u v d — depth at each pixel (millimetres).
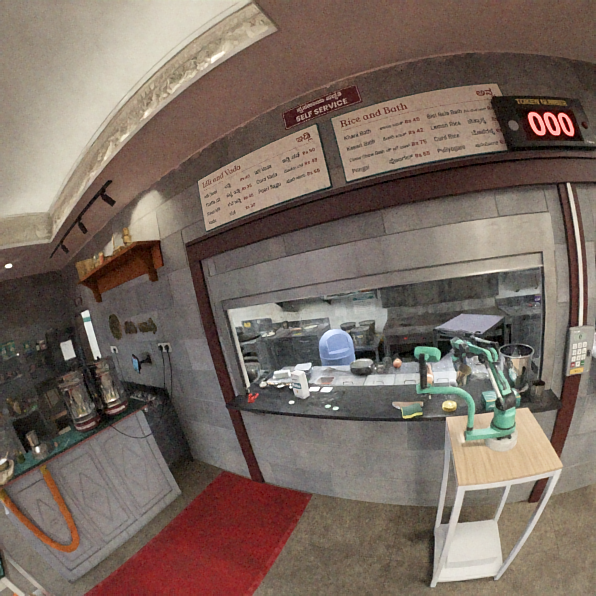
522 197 931
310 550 1386
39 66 487
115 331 2754
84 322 3949
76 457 1339
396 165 1160
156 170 1769
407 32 735
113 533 1360
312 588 1072
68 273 3348
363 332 3716
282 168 1424
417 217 1197
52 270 3403
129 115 1248
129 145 1297
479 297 3485
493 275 3304
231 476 2321
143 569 1159
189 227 1863
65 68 638
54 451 1118
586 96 503
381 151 1171
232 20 801
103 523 1324
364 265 1348
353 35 788
